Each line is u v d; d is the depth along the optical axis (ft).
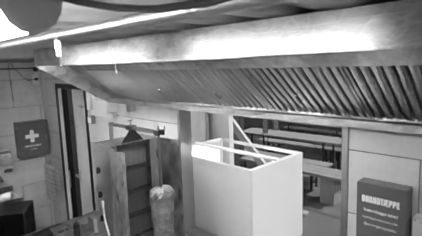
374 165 5.153
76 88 11.580
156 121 8.766
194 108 7.051
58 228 9.721
